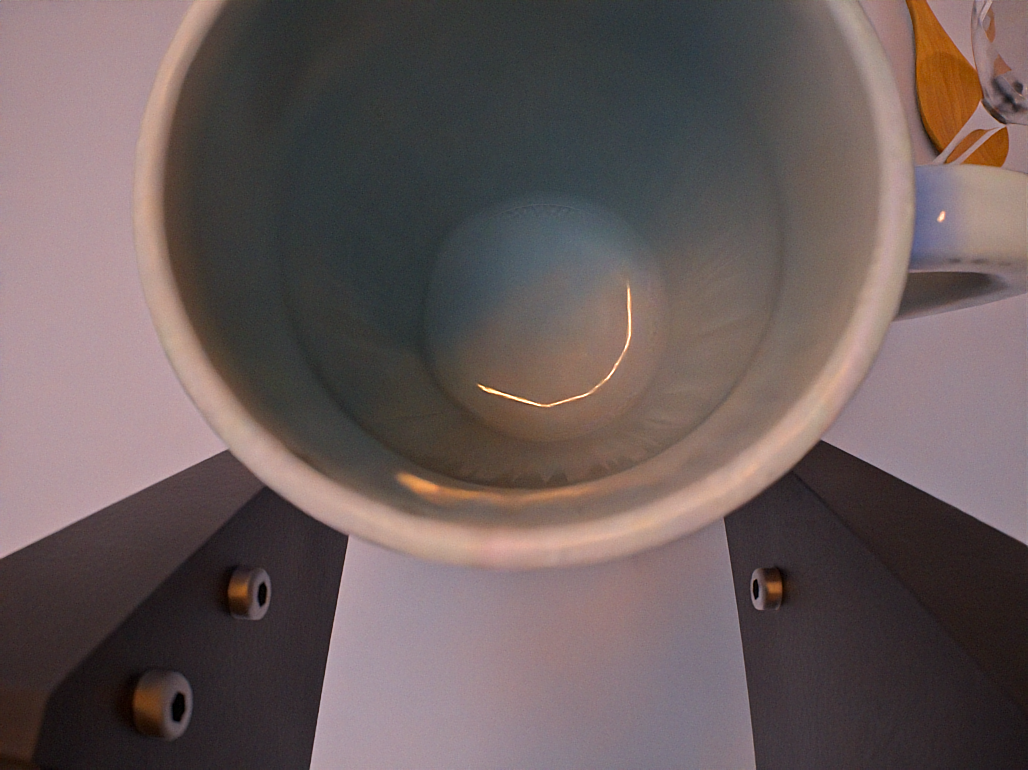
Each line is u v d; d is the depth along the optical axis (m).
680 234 0.144
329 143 0.095
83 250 0.267
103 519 0.071
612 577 0.226
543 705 0.216
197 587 0.064
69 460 0.243
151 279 0.055
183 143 0.059
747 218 0.100
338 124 0.094
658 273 0.171
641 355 0.176
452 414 0.165
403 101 0.105
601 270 0.179
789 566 0.085
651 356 0.174
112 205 0.272
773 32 0.061
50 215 0.273
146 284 0.055
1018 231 0.065
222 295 0.065
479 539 0.052
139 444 0.243
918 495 0.076
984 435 0.233
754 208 0.095
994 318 0.245
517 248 0.181
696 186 0.118
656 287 0.173
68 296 0.261
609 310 0.178
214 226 0.066
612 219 0.173
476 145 0.137
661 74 0.095
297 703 0.091
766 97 0.071
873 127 0.051
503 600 0.225
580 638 0.221
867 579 0.063
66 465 0.242
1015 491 0.226
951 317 0.246
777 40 0.062
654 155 0.125
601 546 0.051
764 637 0.093
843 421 0.237
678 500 0.051
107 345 0.255
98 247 0.267
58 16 0.308
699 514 0.050
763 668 0.093
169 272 0.055
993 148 0.257
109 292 0.261
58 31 0.305
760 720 0.092
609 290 0.178
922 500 0.074
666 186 0.133
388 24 0.079
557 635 0.222
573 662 0.219
